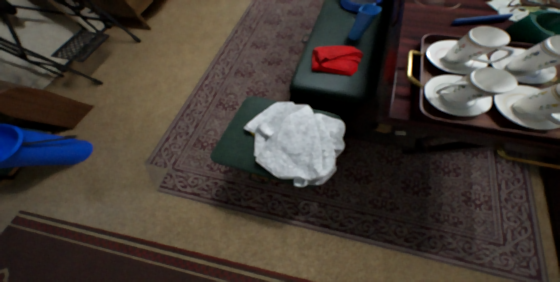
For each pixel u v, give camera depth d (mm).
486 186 754
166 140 866
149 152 850
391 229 699
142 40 1148
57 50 938
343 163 805
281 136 366
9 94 671
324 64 481
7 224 740
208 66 1051
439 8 337
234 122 447
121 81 1021
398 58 292
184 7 1270
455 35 309
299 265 665
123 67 1062
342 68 477
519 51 270
